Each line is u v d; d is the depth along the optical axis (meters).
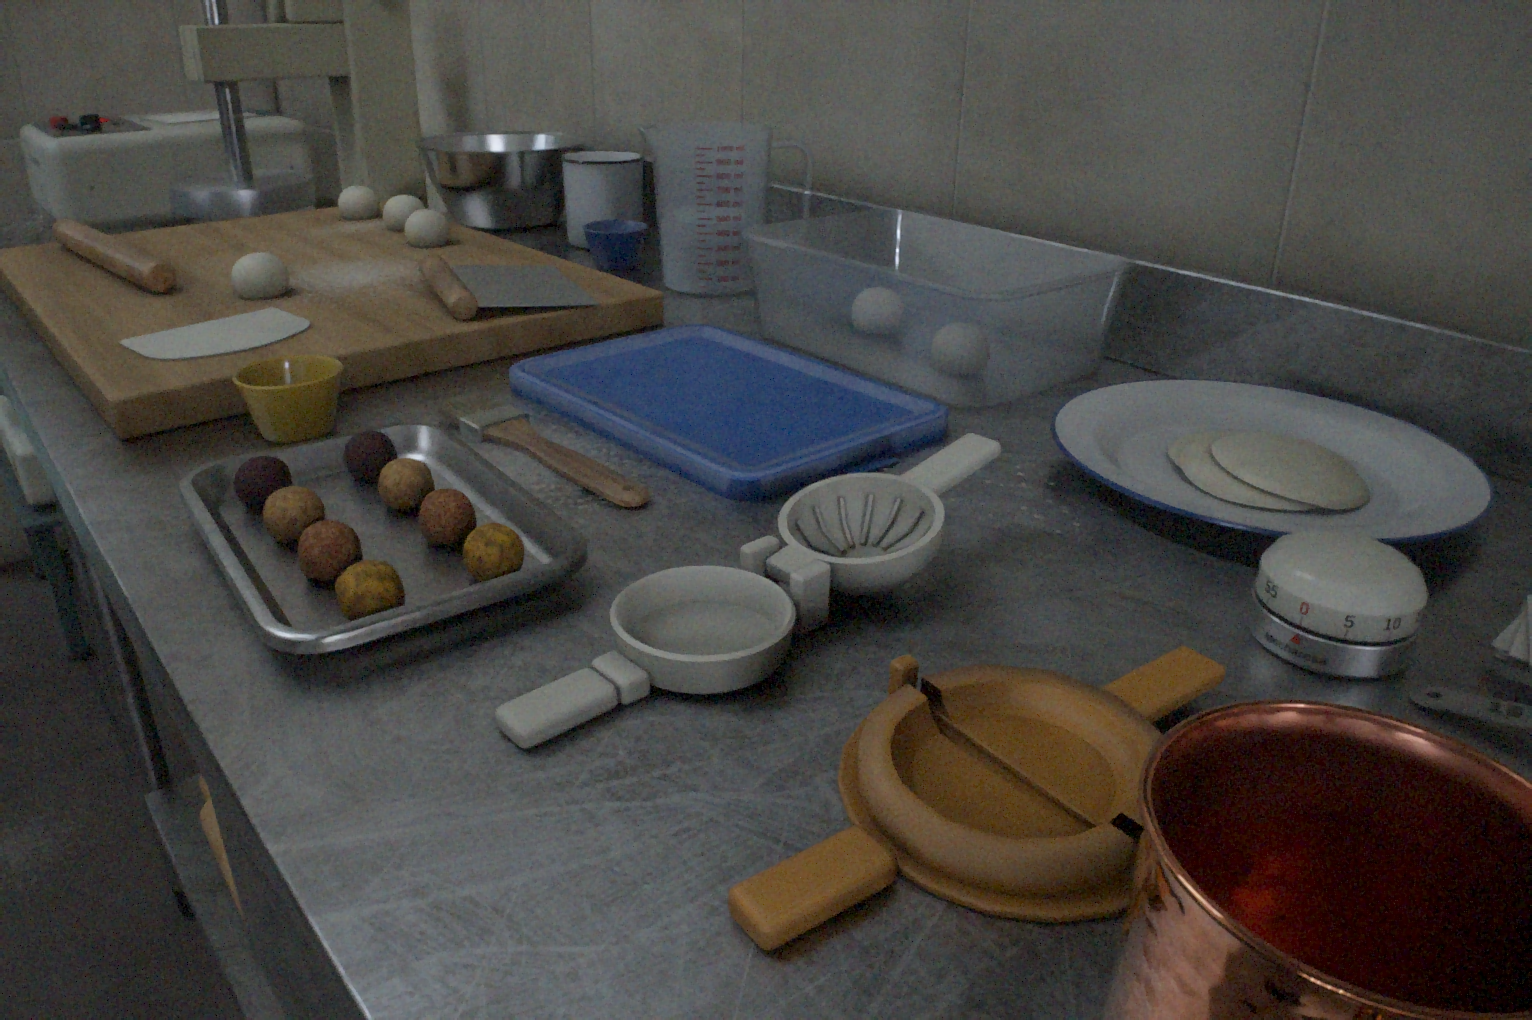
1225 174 0.766
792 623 0.444
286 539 0.535
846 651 0.463
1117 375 0.809
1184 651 0.436
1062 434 0.638
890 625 0.483
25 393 0.742
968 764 0.385
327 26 1.453
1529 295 0.637
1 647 1.974
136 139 1.753
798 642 0.469
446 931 0.320
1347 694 0.437
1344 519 0.581
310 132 2.187
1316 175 0.716
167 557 0.528
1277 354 0.738
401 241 1.070
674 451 0.626
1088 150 0.846
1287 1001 0.192
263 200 1.432
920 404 0.704
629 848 0.354
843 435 0.660
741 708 0.425
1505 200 0.633
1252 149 0.746
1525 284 0.637
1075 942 0.320
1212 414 0.709
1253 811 0.268
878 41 0.980
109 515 0.569
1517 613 0.498
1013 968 0.311
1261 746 0.259
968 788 0.373
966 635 0.476
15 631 2.025
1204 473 0.615
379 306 0.848
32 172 1.868
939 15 0.921
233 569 0.482
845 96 1.030
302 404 0.648
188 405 0.682
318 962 0.328
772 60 1.093
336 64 1.478
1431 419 0.670
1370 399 0.697
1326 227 0.721
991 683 0.413
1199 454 0.633
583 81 1.367
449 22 1.603
